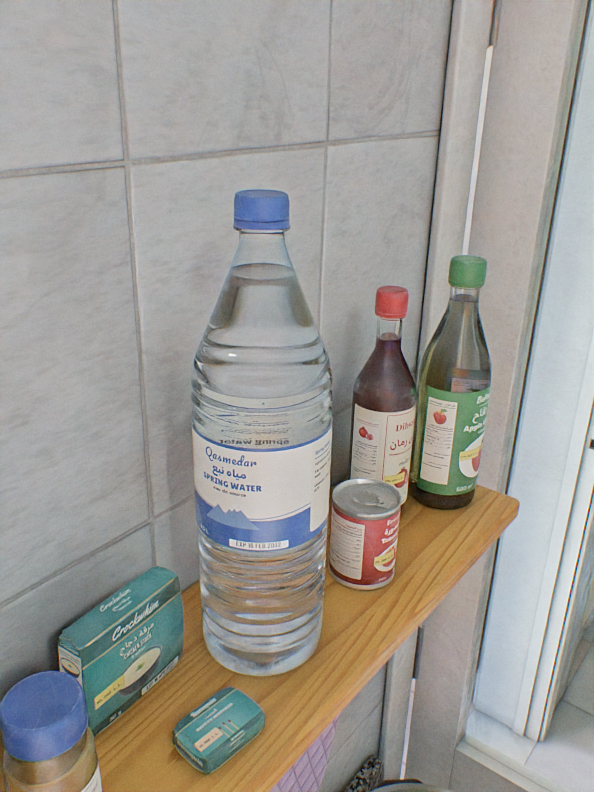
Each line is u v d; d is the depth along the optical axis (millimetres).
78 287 425
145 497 520
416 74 655
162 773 428
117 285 448
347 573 580
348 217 630
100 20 390
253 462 424
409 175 694
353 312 679
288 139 539
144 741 448
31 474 435
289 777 765
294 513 445
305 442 429
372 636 536
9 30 353
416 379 821
